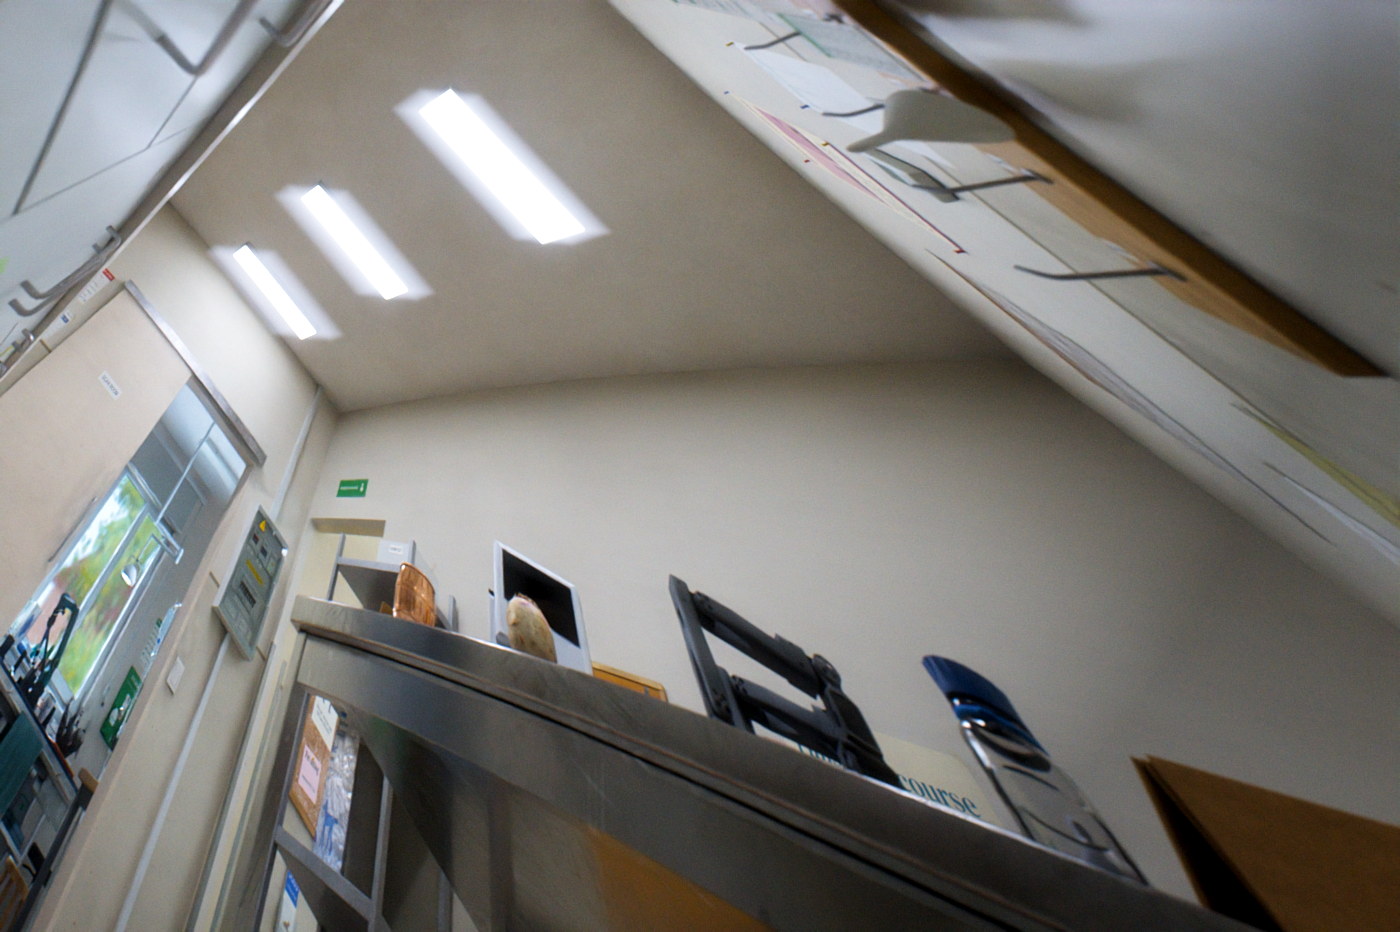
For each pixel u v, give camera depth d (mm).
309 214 3426
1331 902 453
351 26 2554
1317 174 305
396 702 837
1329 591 1363
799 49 671
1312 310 418
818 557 1772
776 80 902
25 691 3792
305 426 3948
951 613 1570
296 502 3617
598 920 805
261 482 3521
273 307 4195
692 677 1766
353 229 3156
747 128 1833
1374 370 432
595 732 649
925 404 1897
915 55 446
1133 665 1401
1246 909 497
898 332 1981
